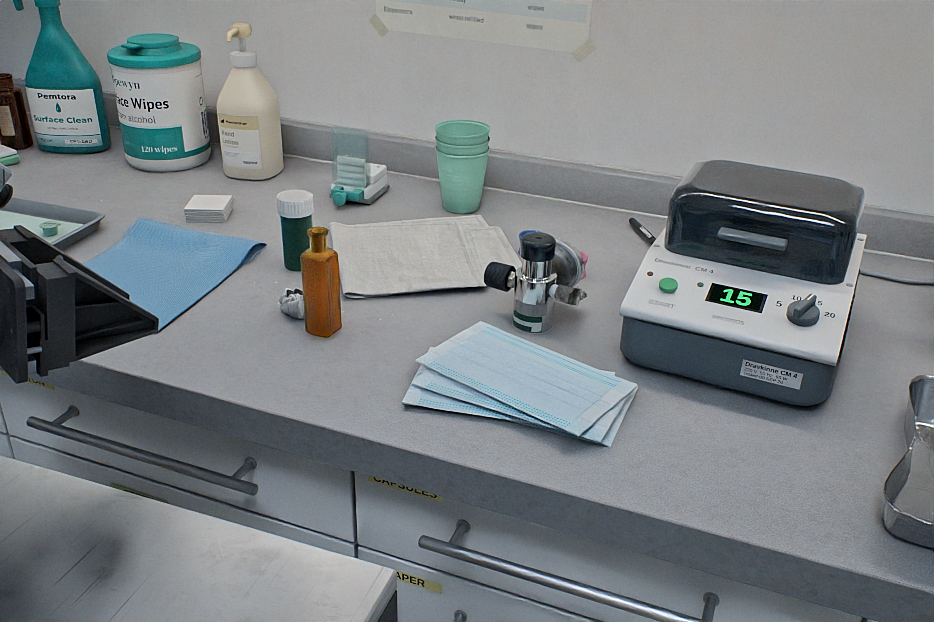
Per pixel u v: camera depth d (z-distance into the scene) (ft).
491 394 2.501
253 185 4.034
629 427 2.467
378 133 4.207
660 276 2.716
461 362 2.647
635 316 2.630
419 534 2.600
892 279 3.310
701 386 2.658
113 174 4.117
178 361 2.712
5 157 4.156
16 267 1.881
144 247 3.386
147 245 3.398
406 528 2.610
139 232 3.449
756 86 3.497
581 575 2.432
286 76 4.279
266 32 4.214
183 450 2.837
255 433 2.547
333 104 4.249
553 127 3.886
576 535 2.376
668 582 2.328
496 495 2.305
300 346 2.806
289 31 4.166
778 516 2.159
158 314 2.934
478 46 3.852
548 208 3.874
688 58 3.547
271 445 2.544
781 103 3.490
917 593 1.965
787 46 3.392
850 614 2.158
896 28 3.229
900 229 3.467
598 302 3.115
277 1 4.120
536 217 3.781
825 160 3.522
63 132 4.285
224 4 4.233
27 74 4.197
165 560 1.823
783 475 2.298
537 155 3.962
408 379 2.654
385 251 3.410
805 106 3.462
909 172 3.426
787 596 2.205
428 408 2.524
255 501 2.815
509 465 2.307
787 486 2.259
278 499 2.768
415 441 2.388
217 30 4.311
